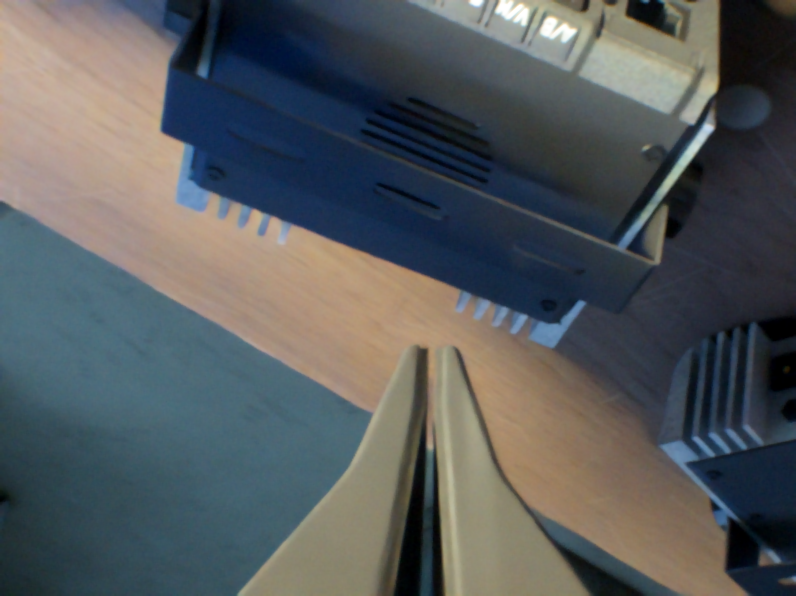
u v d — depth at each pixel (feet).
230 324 1.470
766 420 1.229
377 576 0.352
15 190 1.339
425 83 0.902
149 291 5.612
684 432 1.246
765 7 0.957
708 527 1.644
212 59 0.943
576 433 1.517
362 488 0.390
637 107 0.881
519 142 0.932
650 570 1.782
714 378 1.259
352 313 1.401
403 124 0.943
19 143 1.273
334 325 1.428
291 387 6.057
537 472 1.615
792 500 1.278
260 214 1.287
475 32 0.854
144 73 1.152
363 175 0.904
